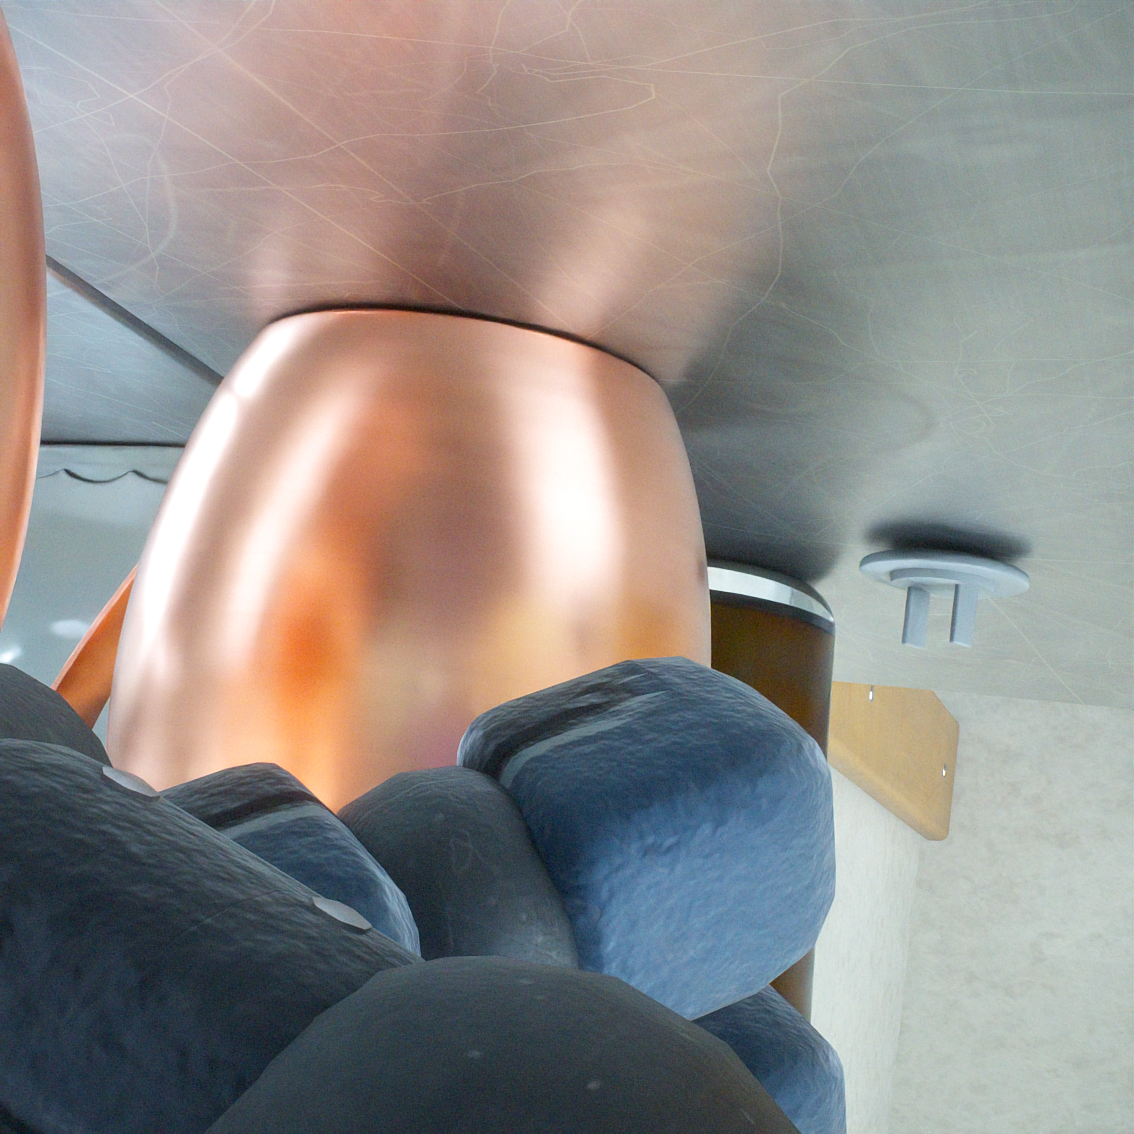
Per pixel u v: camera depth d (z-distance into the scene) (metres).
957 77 0.239
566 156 0.277
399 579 0.327
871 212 0.282
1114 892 1.285
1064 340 0.321
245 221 0.318
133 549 0.466
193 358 0.406
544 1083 0.063
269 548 0.333
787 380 0.360
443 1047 0.064
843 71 0.241
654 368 0.364
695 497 0.367
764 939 0.113
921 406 0.364
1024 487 0.407
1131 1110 1.259
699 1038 0.069
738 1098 0.067
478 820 0.108
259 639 0.329
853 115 0.253
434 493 0.331
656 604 0.344
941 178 0.267
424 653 0.325
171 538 0.348
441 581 0.327
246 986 0.067
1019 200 0.271
